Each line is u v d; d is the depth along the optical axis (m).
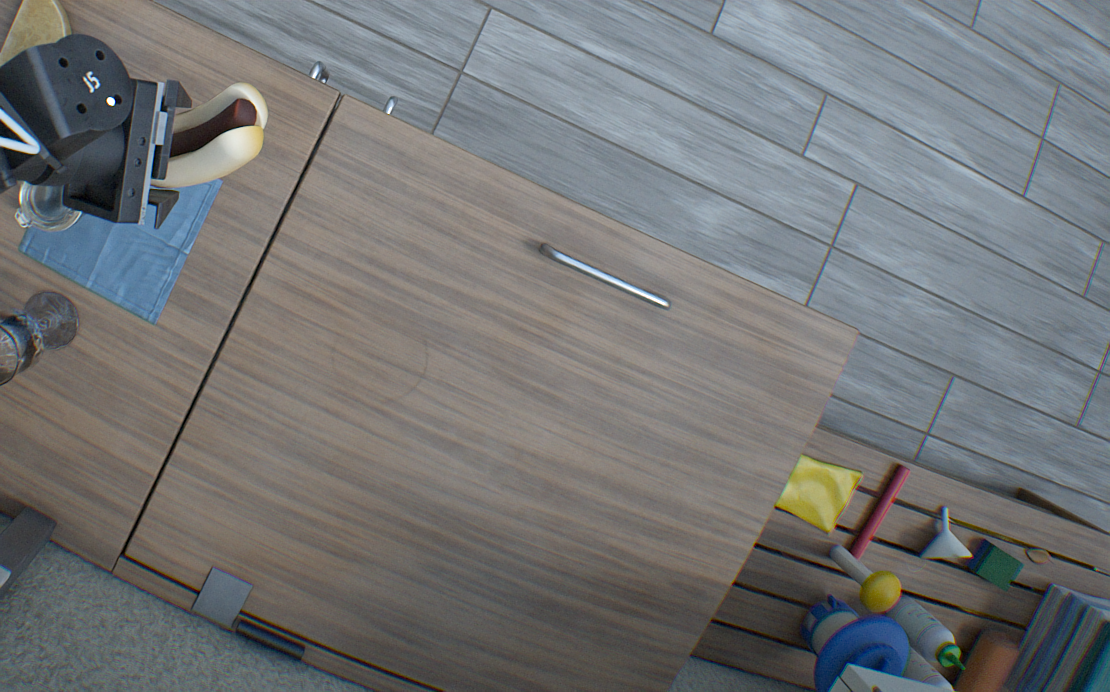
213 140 0.627
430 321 0.905
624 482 0.886
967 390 1.711
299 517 0.880
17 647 0.678
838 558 1.214
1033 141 1.774
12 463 0.883
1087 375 1.711
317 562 0.874
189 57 0.935
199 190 0.918
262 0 1.800
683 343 0.903
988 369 1.716
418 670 0.859
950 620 1.229
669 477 0.886
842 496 1.250
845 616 1.177
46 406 0.891
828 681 1.078
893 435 1.701
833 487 1.253
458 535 0.879
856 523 1.254
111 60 0.507
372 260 0.912
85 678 0.682
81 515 0.878
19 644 0.684
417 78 1.784
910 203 1.759
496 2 1.802
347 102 0.930
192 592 0.870
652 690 0.855
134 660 0.743
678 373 0.900
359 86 1.782
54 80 0.466
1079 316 1.727
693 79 1.787
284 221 0.917
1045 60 1.795
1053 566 1.238
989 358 1.718
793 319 0.906
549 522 0.881
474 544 0.878
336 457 0.888
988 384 1.712
